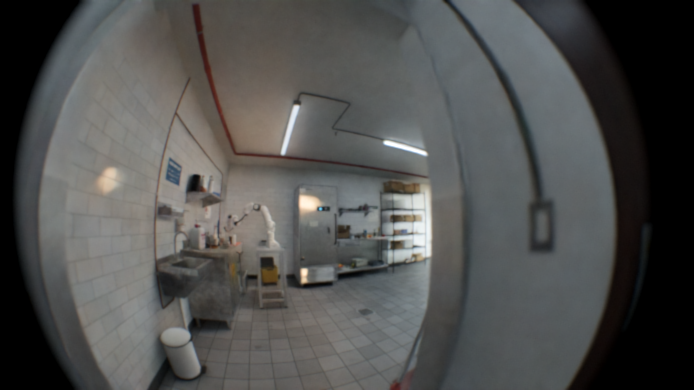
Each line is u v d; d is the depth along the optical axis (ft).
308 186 11.077
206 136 6.447
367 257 14.846
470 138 1.418
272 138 8.526
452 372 1.140
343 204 14.646
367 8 1.590
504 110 1.014
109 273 1.279
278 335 5.116
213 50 2.945
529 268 0.799
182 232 3.964
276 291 8.564
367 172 14.761
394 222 14.594
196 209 6.099
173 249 4.019
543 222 0.722
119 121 1.458
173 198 4.132
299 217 10.654
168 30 1.691
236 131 7.447
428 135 1.780
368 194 15.603
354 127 7.660
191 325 4.166
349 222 14.641
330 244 11.118
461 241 1.360
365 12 1.665
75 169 0.637
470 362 1.008
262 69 4.053
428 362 1.352
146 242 2.660
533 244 0.795
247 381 2.654
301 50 3.547
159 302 2.725
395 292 9.315
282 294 8.241
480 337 1.035
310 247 10.653
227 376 2.617
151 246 2.858
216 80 4.069
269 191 12.700
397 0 1.905
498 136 1.121
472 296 1.268
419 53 1.729
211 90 4.110
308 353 4.251
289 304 7.921
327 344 4.785
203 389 1.877
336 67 4.208
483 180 1.308
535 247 0.774
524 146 0.889
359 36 3.118
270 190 12.735
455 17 1.160
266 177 12.733
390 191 14.607
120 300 1.376
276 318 6.368
